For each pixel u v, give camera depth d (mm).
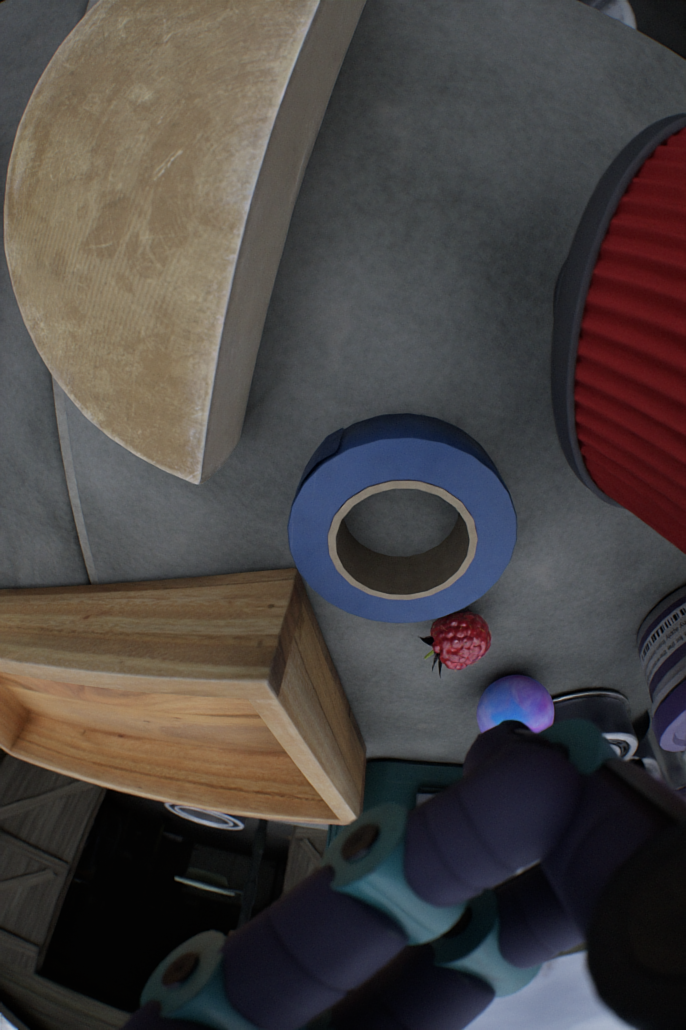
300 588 140
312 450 117
